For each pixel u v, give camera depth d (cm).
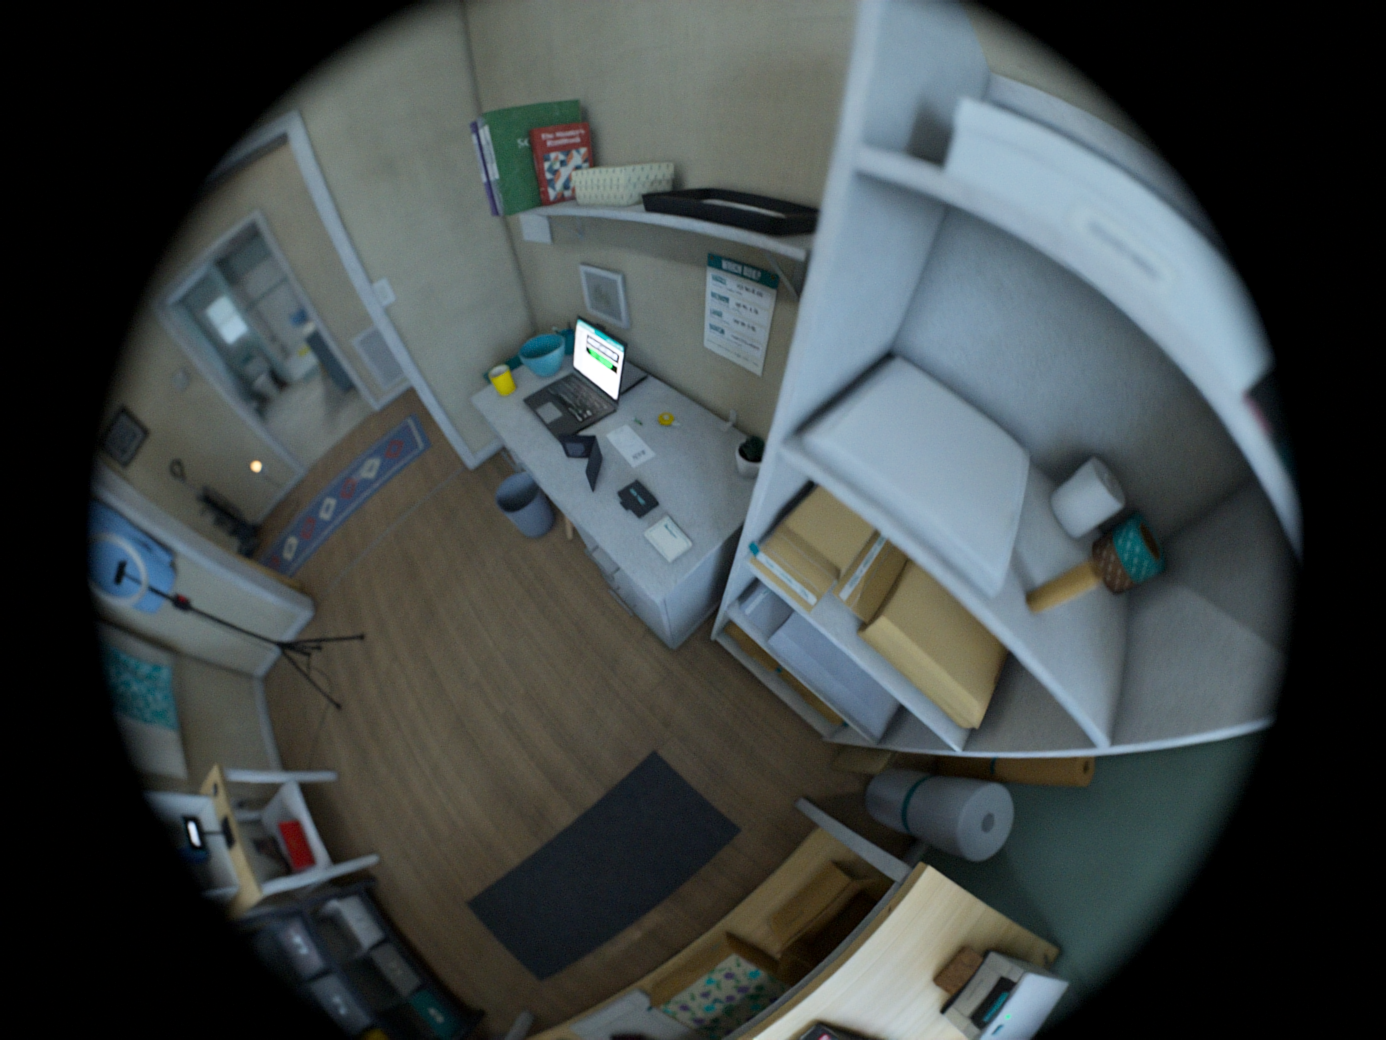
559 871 95.1
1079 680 25.3
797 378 32.1
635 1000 53.6
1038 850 48.5
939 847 64.8
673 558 80.8
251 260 142.4
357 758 104.8
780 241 36.3
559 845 101.0
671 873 98.0
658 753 123.2
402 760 109.5
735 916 75.4
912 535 34.9
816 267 22.1
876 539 67.9
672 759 122.1
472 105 52.8
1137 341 18.2
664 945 80.8
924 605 56.1
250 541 148.8
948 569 32.9
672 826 108.1
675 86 33.8
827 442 38.6
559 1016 54.6
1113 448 29.0
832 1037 18.5
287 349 280.0
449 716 123.3
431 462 195.2
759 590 103.5
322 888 57.4
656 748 124.2
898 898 36.4
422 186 68.3
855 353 39.8
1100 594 30.8
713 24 19.0
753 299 68.0
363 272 75.5
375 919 56.3
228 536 140.8
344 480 189.1
